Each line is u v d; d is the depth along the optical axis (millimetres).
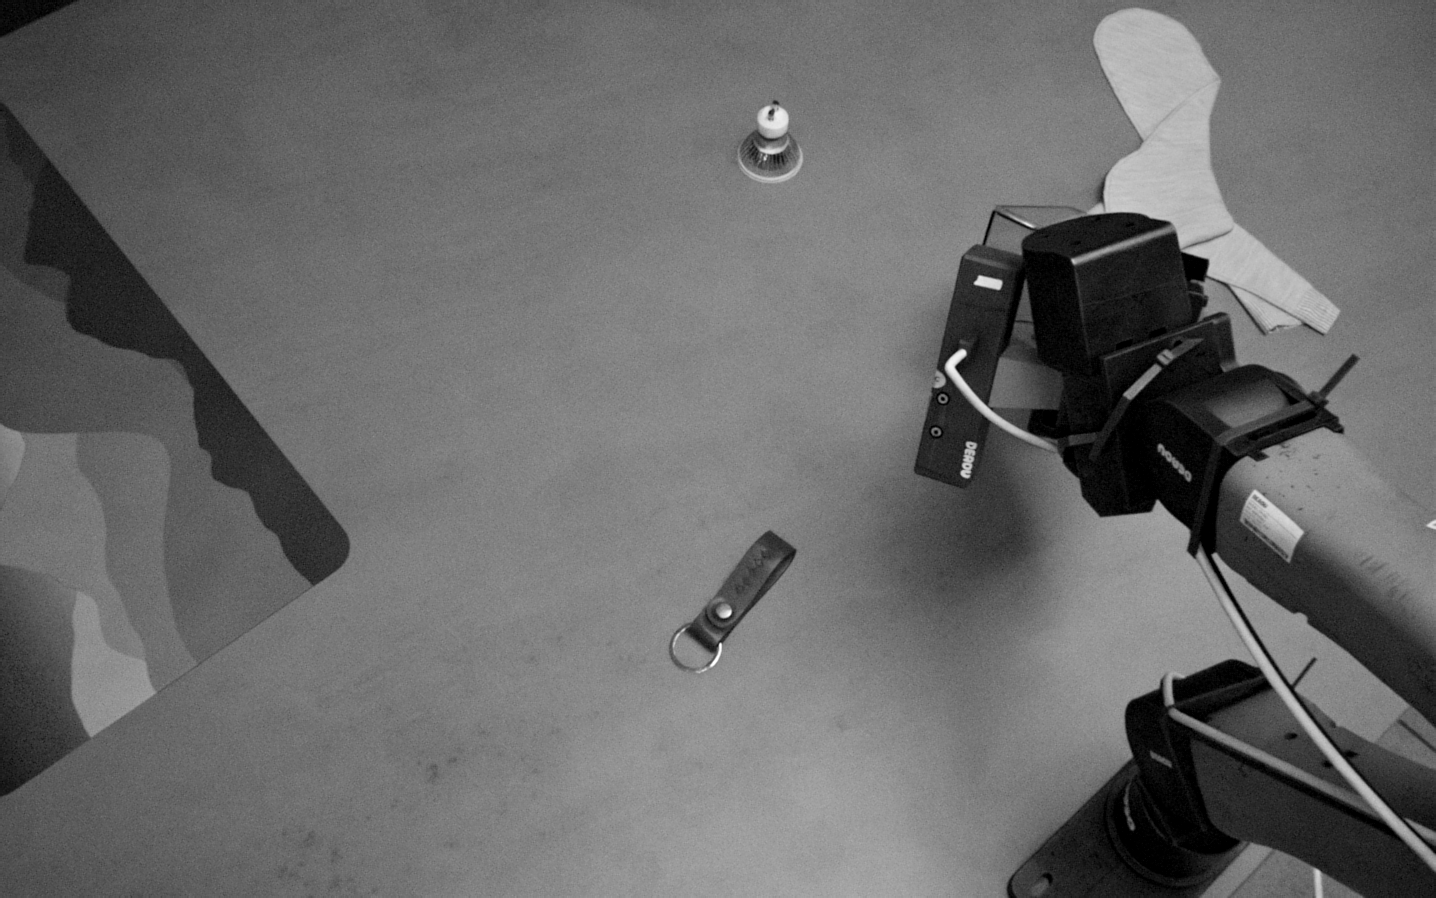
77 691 818
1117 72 1095
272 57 1084
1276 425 585
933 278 990
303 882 766
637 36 1106
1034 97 1082
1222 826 653
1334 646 852
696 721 819
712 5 1126
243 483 891
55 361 935
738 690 829
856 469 908
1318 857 589
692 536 881
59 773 794
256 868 770
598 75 1083
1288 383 593
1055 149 1055
